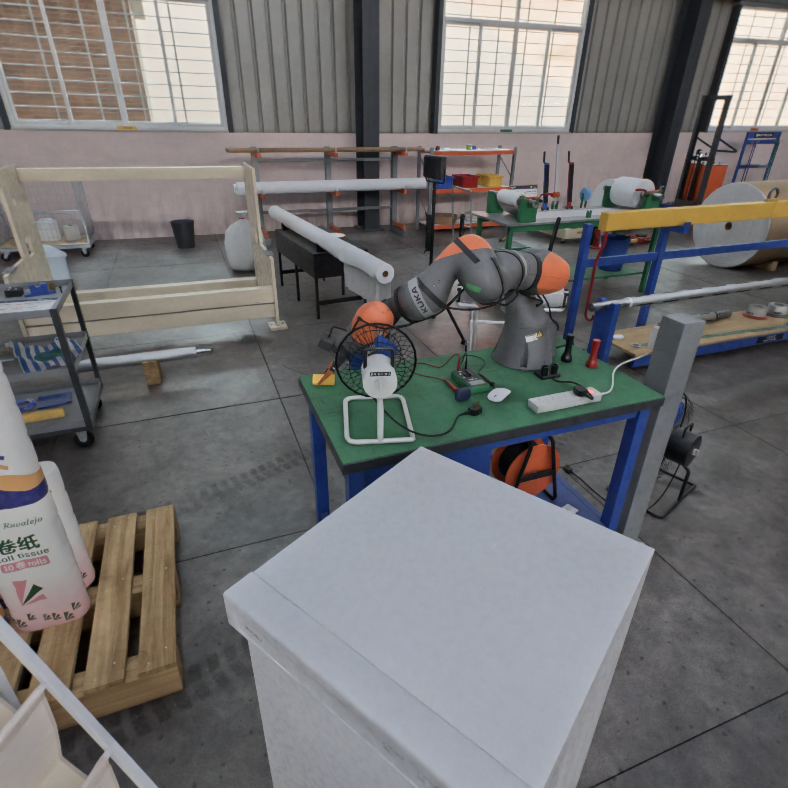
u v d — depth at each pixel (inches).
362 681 32.93
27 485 59.67
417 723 30.73
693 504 101.17
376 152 315.50
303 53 299.43
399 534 44.34
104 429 122.02
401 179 307.74
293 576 40.21
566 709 31.55
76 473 107.18
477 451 66.63
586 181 395.50
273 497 101.18
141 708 65.44
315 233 180.84
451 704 31.69
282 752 47.45
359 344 69.87
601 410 69.79
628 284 233.92
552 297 119.12
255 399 135.69
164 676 65.22
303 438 119.68
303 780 46.59
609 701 66.96
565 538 44.20
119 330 162.58
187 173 187.92
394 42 312.90
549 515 46.71
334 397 71.74
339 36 301.37
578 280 151.72
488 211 204.44
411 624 36.56
